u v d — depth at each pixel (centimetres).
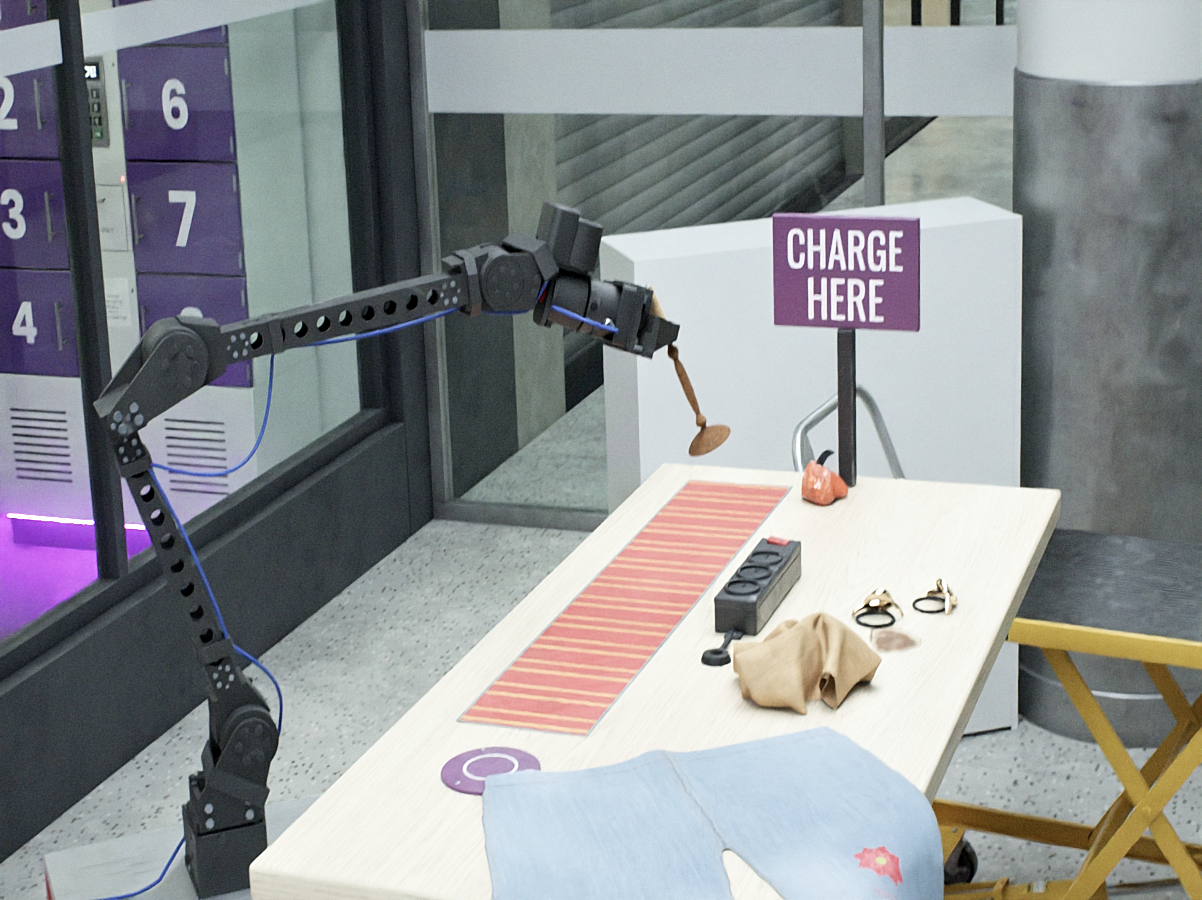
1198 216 445.7
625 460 454.1
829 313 304.7
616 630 260.9
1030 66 458.8
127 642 486.7
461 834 211.9
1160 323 450.1
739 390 446.2
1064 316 458.9
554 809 215.4
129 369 240.0
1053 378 464.1
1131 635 345.0
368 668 535.6
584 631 261.1
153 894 249.1
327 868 206.5
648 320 254.2
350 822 215.6
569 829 211.1
